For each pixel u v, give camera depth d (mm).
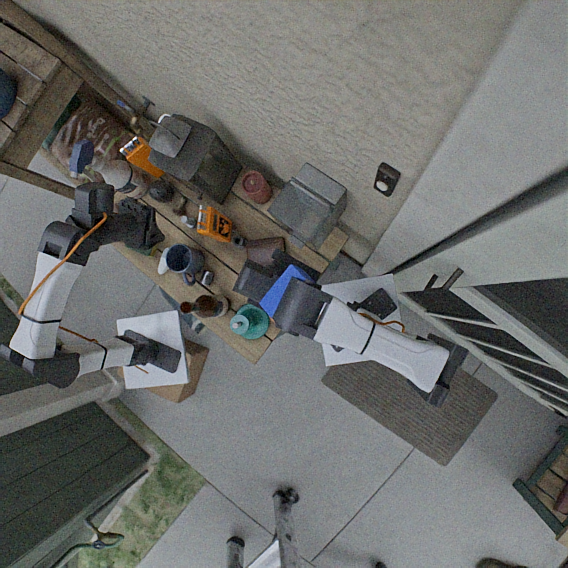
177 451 1744
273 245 925
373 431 1577
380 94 297
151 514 1768
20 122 1028
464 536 1464
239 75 466
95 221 613
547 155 193
